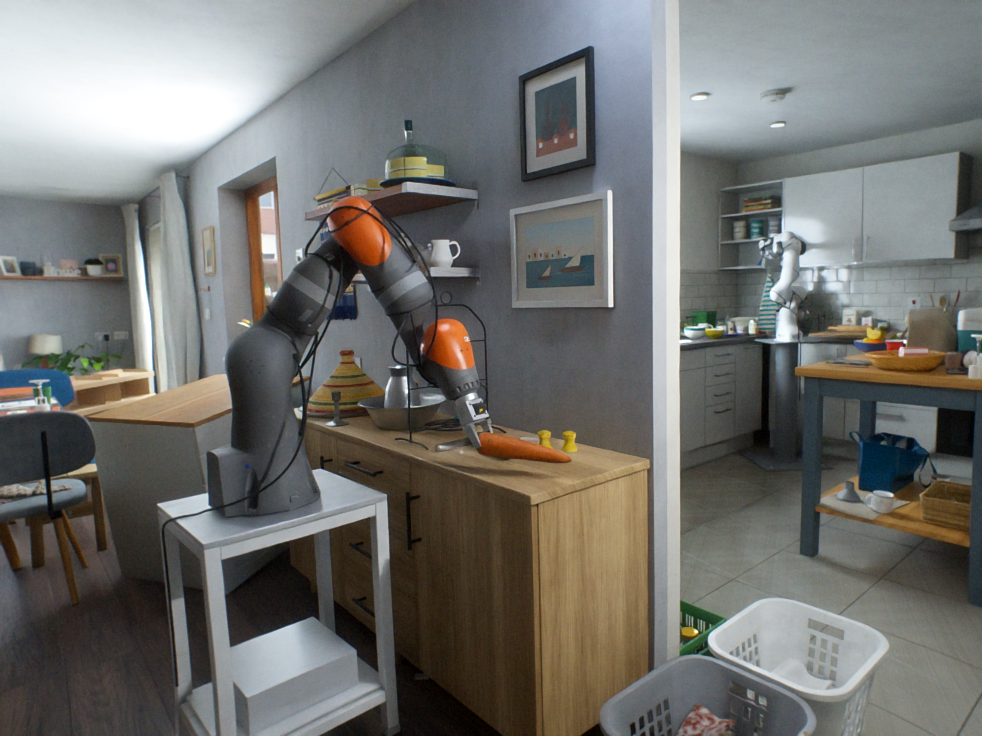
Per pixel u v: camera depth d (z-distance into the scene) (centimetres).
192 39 263.1
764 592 256.7
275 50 278.2
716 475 423.8
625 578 166.4
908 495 296.1
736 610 242.8
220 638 134.1
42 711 197.1
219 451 149.6
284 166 346.7
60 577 286.1
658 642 174.8
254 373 145.4
